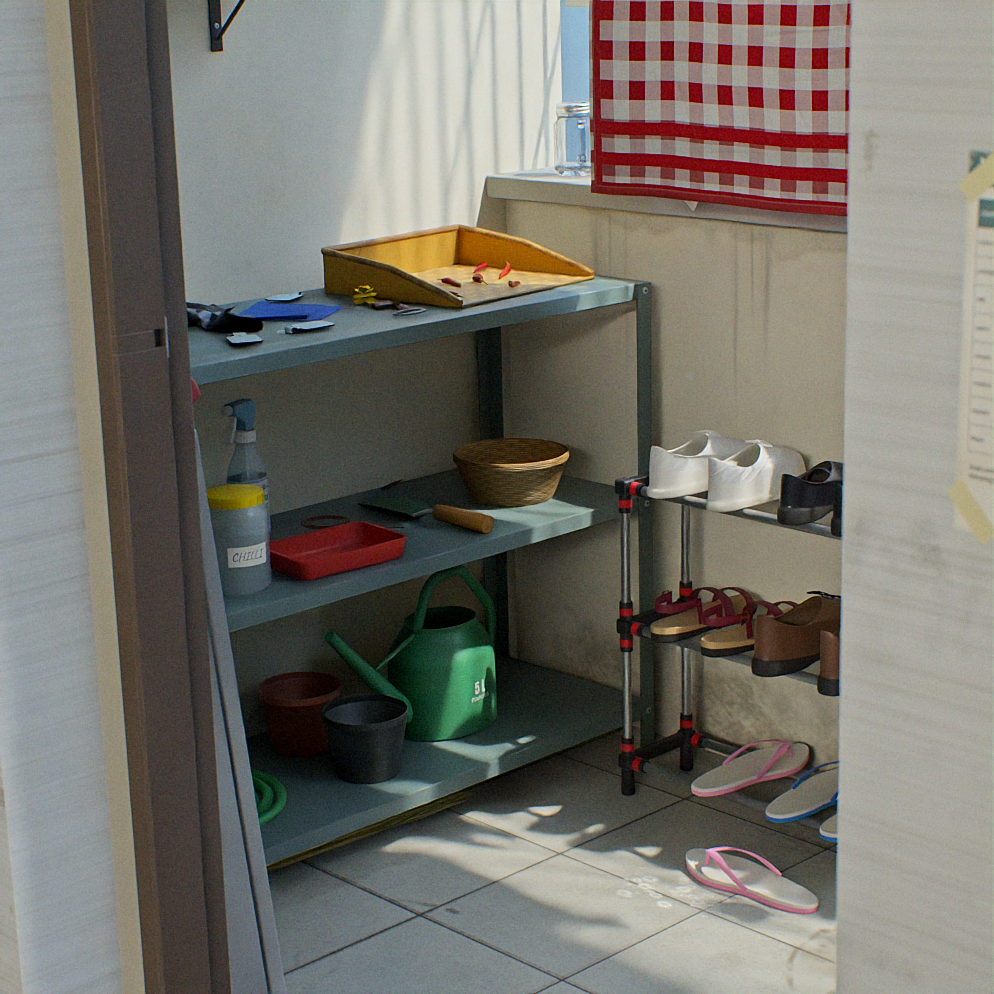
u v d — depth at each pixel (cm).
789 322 346.1
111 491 207.0
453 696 358.1
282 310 334.4
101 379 204.2
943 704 121.5
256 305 337.5
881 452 121.1
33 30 193.7
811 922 312.4
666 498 339.6
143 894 218.0
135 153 198.9
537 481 358.0
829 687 315.5
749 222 341.6
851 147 118.3
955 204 114.2
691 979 296.3
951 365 116.4
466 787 365.2
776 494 333.3
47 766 208.6
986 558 117.3
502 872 331.7
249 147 345.8
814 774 349.5
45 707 207.2
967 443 116.6
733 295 353.5
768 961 300.9
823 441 345.9
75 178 199.4
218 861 222.0
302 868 334.9
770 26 309.8
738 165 319.4
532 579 403.5
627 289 353.5
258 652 365.4
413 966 302.1
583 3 386.8
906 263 117.2
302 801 336.0
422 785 341.1
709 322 358.5
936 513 119.2
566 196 369.8
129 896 218.4
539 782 366.5
